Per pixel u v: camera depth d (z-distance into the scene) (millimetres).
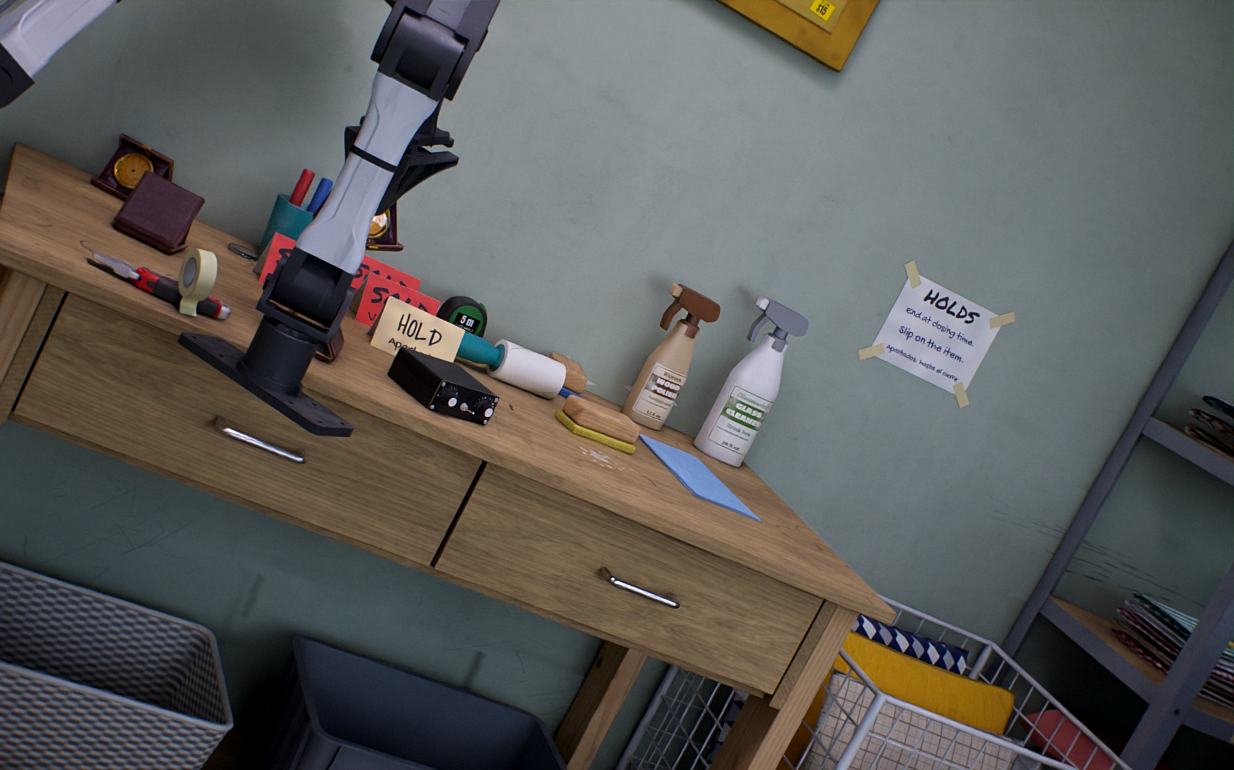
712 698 2865
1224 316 2961
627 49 2502
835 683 2547
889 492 2869
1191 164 2848
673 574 2136
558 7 2453
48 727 2152
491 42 2440
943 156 2708
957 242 2762
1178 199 2861
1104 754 2864
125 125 2327
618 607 2127
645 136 2551
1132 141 2801
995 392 2871
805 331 2626
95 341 1838
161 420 1885
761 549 2178
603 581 2110
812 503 2831
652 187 2579
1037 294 2837
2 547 2453
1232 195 2890
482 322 2474
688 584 2147
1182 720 2650
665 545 2121
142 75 2314
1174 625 2828
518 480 2034
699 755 2647
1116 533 3035
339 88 2397
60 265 1793
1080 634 2872
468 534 2036
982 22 2658
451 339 2218
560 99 2495
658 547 2118
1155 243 2874
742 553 2122
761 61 2569
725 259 2650
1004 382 2870
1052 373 2893
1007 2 2660
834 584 2197
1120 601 3083
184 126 2350
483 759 2678
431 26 1657
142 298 1831
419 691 2614
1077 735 2732
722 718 2787
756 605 2186
